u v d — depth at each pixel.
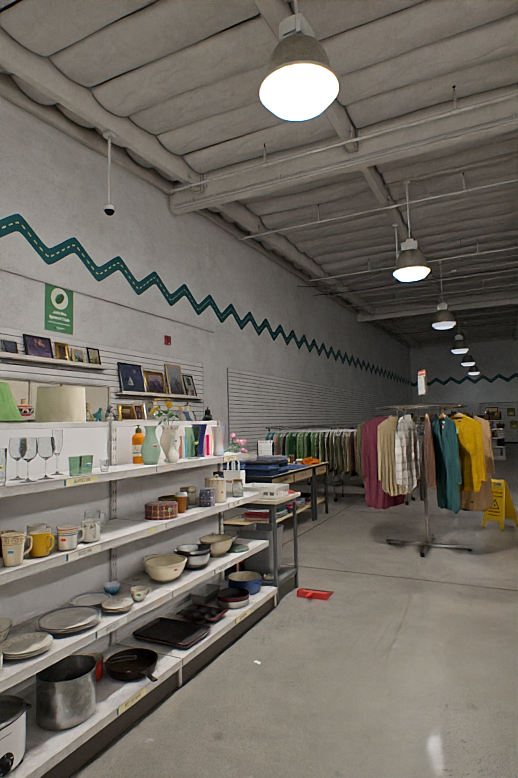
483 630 3.200
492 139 6.954
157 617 3.178
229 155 7.157
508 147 7.225
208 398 8.738
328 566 4.704
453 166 7.682
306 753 2.052
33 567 1.932
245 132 6.649
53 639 2.078
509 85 5.869
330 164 6.809
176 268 8.087
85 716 2.058
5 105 5.363
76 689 2.036
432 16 4.670
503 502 6.116
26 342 5.364
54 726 1.999
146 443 2.854
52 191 5.874
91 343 6.270
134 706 2.292
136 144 6.319
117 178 6.922
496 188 8.553
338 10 4.557
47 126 5.863
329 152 6.837
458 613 3.490
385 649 2.968
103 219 6.623
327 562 4.838
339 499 8.748
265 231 9.791
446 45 5.106
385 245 11.438
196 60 5.133
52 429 2.523
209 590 3.582
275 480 5.813
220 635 2.938
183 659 2.599
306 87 3.380
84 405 2.870
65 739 1.944
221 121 6.342
